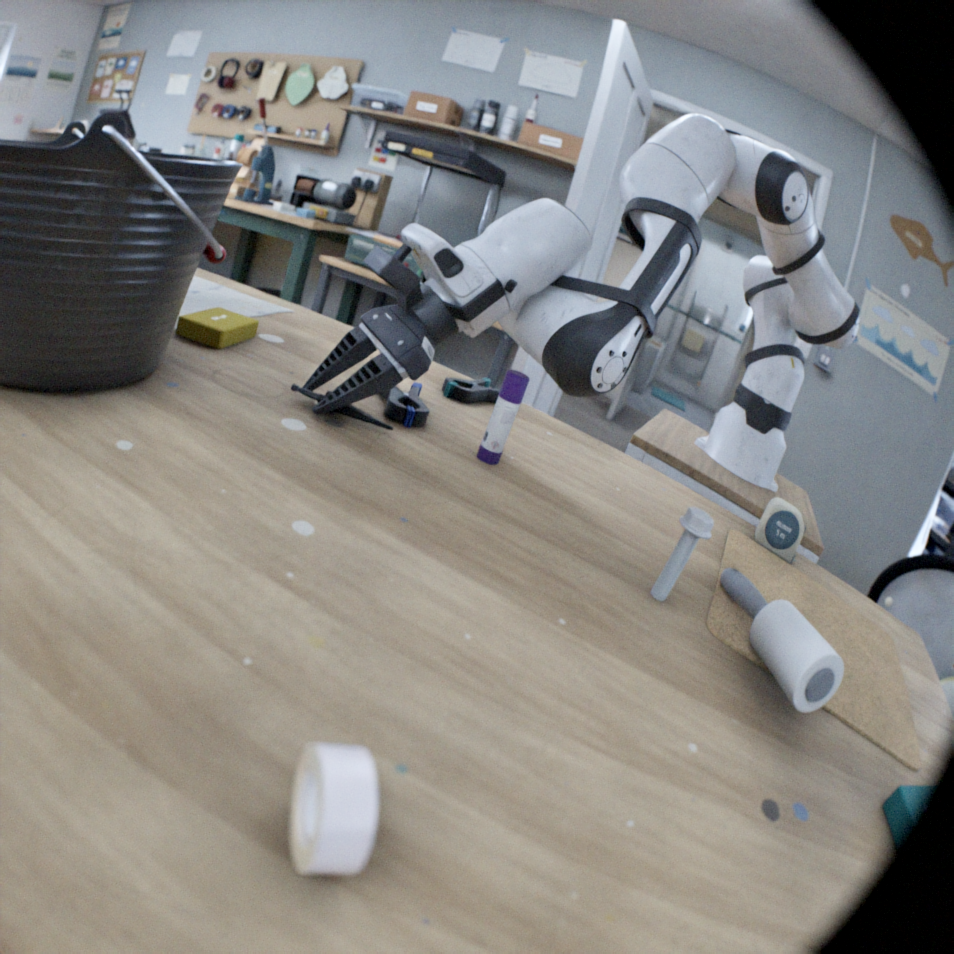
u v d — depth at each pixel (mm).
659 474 799
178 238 505
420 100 2536
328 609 371
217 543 400
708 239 6566
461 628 385
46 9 3363
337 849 189
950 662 1131
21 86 3667
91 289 473
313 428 606
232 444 531
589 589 468
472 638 379
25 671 262
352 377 617
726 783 292
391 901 206
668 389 7260
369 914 199
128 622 314
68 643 287
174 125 3653
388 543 455
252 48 3165
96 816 208
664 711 348
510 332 678
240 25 3158
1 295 449
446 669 347
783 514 639
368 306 3240
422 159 2600
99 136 388
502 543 499
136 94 3777
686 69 1954
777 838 248
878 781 292
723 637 442
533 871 229
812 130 1691
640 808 270
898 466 1849
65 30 3637
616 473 743
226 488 465
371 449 598
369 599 390
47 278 449
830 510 2117
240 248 3464
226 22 3204
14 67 3504
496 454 641
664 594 476
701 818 265
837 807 269
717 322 6744
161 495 432
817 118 1649
